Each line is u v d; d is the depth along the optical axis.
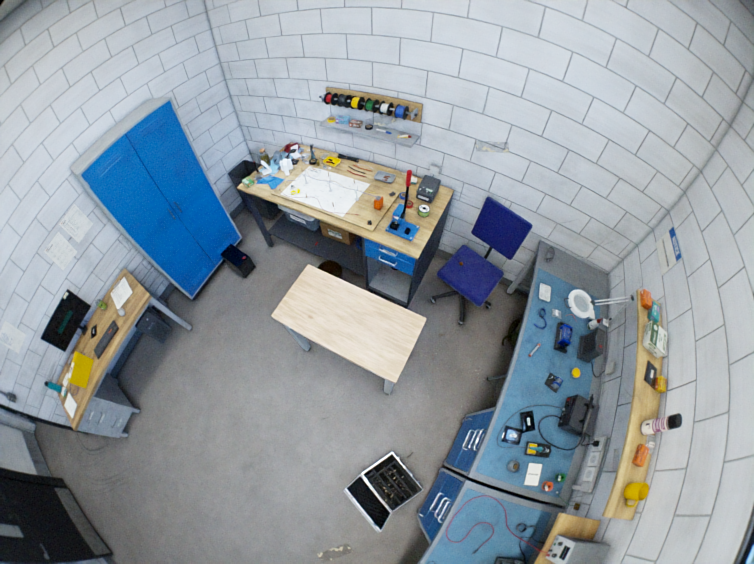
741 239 0.493
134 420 1.923
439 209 1.997
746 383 0.334
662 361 0.929
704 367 0.612
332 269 2.419
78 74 0.758
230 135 2.542
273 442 1.978
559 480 1.120
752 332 0.368
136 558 1.119
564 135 1.306
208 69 1.827
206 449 1.892
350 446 1.989
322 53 1.562
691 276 0.862
